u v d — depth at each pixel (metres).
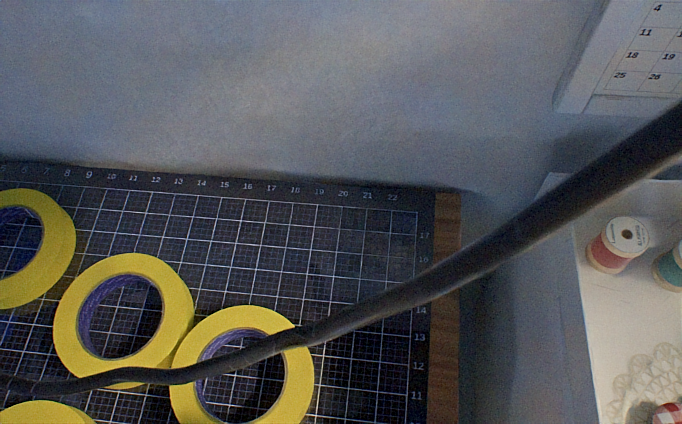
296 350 0.471
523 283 0.502
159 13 0.405
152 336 0.485
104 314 0.522
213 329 0.484
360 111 0.480
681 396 0.359
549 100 0.437
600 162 0.107
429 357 0.489
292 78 0.452
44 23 0.429
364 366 0.484
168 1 0.393
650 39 0.354
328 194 0.566
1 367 0.505
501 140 0.492
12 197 0.562
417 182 0.575
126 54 0.450
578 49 0.374
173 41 0.429
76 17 0.419
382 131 0.502
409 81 0.437
